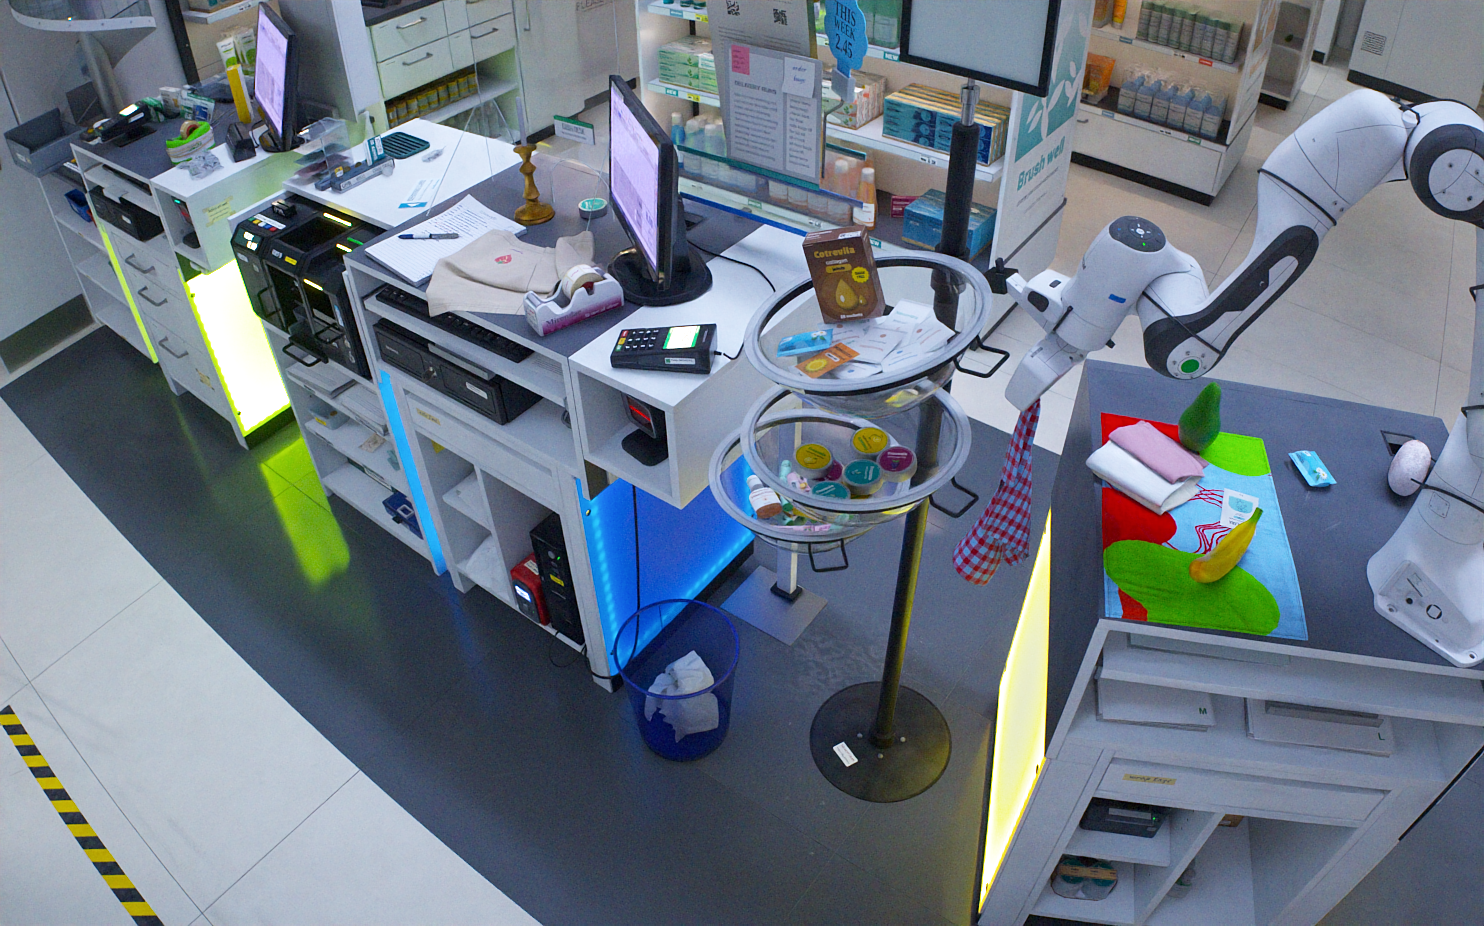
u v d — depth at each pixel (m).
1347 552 1.285
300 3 2.341
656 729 2.265
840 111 3.161
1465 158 0.829
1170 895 1.786
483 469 2.088
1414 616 1.176
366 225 2.191
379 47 3.730
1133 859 1.634
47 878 1.905
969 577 1.600
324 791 2.128
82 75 3.169
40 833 1.990
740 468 2.416
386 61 3.790
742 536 2.579
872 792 2.125
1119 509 1.360
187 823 2.045
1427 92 5.506
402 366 2.068
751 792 2.141
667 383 1.593
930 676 2.367
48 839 1.981
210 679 2.359
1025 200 3.144
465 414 1.998
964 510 1.327
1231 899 1.777
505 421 1.939
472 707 2.313
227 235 2.388
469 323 1.897
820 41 3.046
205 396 3.051
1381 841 1.415
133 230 2.630
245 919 1.879
